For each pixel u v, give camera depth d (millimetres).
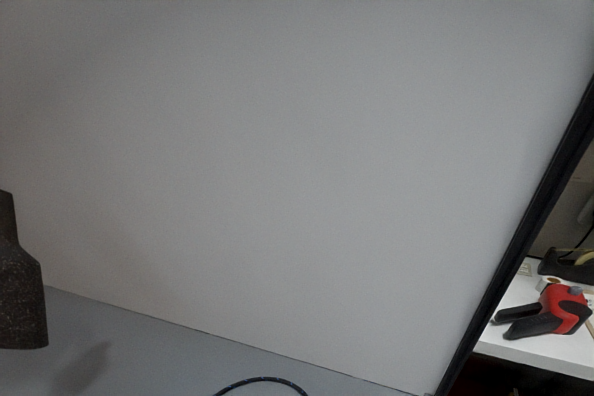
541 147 218
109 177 410
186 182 366
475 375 1006
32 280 344
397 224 303
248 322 554
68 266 669
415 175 263
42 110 368
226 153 317
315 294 427
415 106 228
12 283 328
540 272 636
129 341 621
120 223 478
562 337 460
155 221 442
